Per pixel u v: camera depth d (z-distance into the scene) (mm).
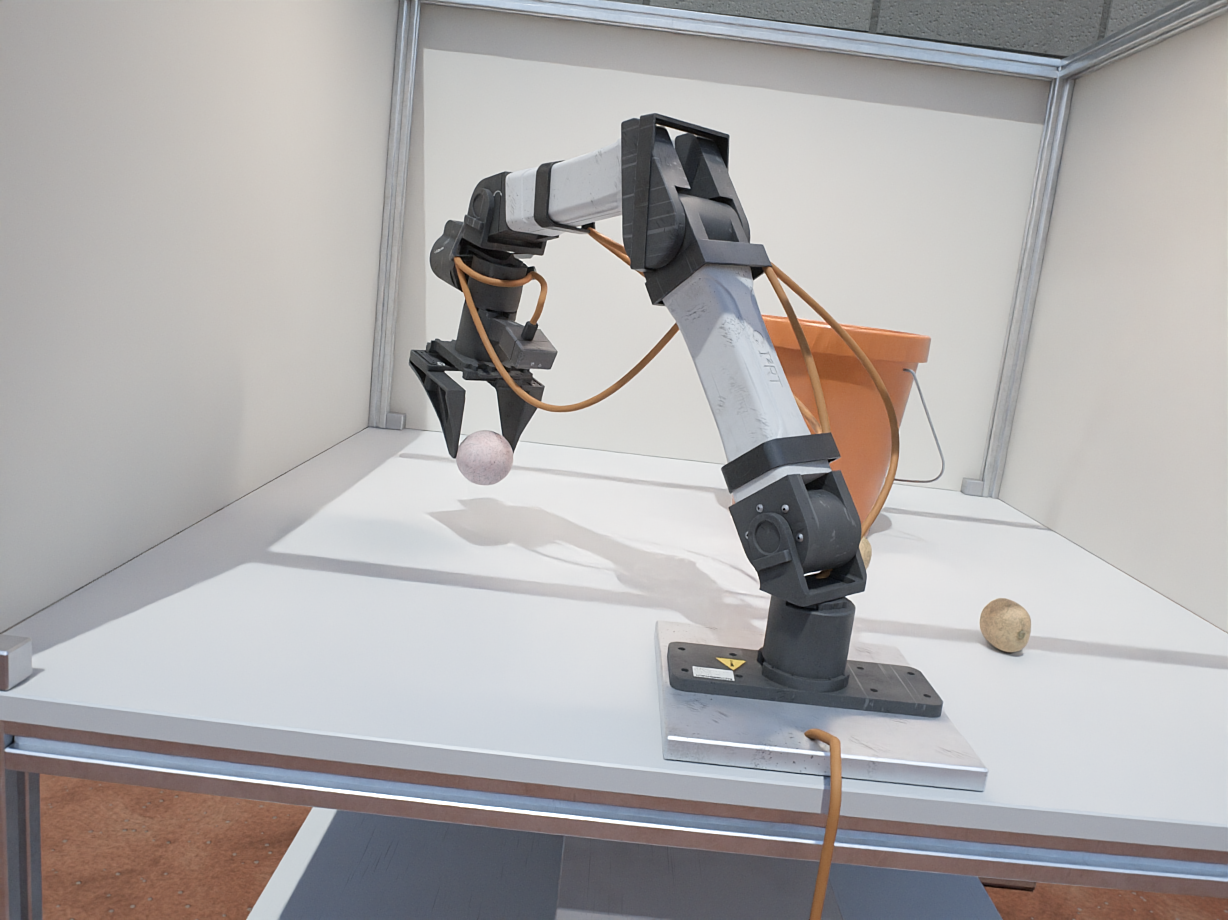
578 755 590
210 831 1779
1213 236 1107
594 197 816
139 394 822
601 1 1498
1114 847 604
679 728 606
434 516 1104
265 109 1023
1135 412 1237
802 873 1075
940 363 1631
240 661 664
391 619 775
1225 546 1025
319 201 1238
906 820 590
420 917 1276
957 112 1555
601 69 1546
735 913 991
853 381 1125
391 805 600
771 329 1137
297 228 1168
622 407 1647
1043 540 1355
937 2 1598
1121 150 1346
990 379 1635
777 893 1033
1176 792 628
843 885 1458
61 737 593
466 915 1291
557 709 650
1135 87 1324
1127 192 1317
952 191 1578
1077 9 1591
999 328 1619
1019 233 1590
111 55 714
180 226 861
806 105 1555
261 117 1015
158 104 794
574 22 1532
